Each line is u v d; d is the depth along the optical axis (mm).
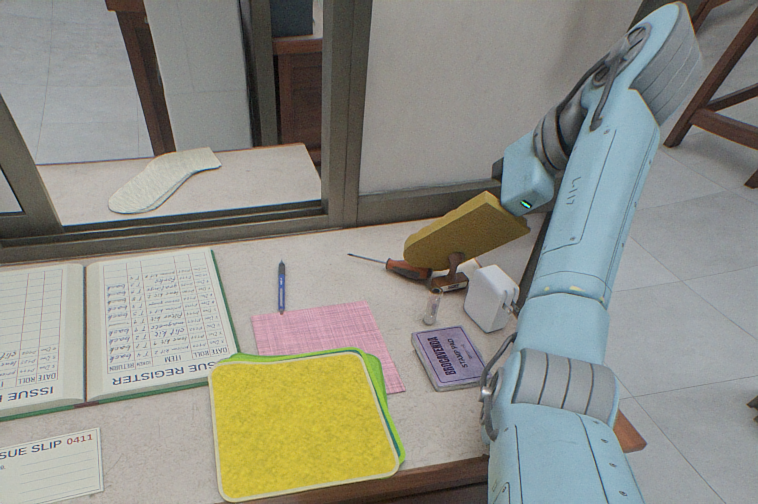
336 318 752
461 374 661
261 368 674
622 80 520
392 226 909
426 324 745
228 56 1931
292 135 2148
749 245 2426
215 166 1041
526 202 630
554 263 505
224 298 780
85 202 964
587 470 311
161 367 674
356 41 704
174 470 588
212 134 2112
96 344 704
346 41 702
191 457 599
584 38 797
